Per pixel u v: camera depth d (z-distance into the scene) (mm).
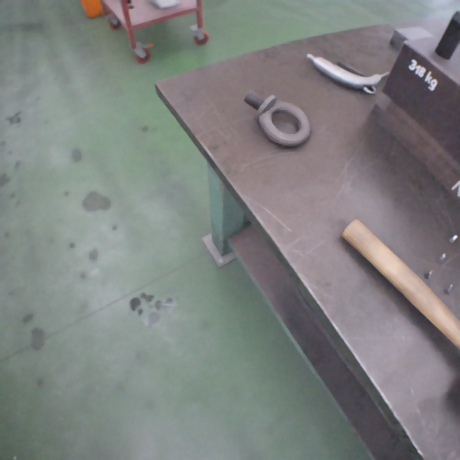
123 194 1272
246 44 1863
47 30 2105
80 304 1042
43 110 1562
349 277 361
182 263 1127
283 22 2053
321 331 851
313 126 486
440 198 421
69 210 1234
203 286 1086
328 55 601
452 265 367
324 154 456
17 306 1026
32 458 762
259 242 990
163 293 1071
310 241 385
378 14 2280
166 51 1819
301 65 575
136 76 1684
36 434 806
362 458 788
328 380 782
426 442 260
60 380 906
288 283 924
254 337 999
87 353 958
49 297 1050
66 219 1213
